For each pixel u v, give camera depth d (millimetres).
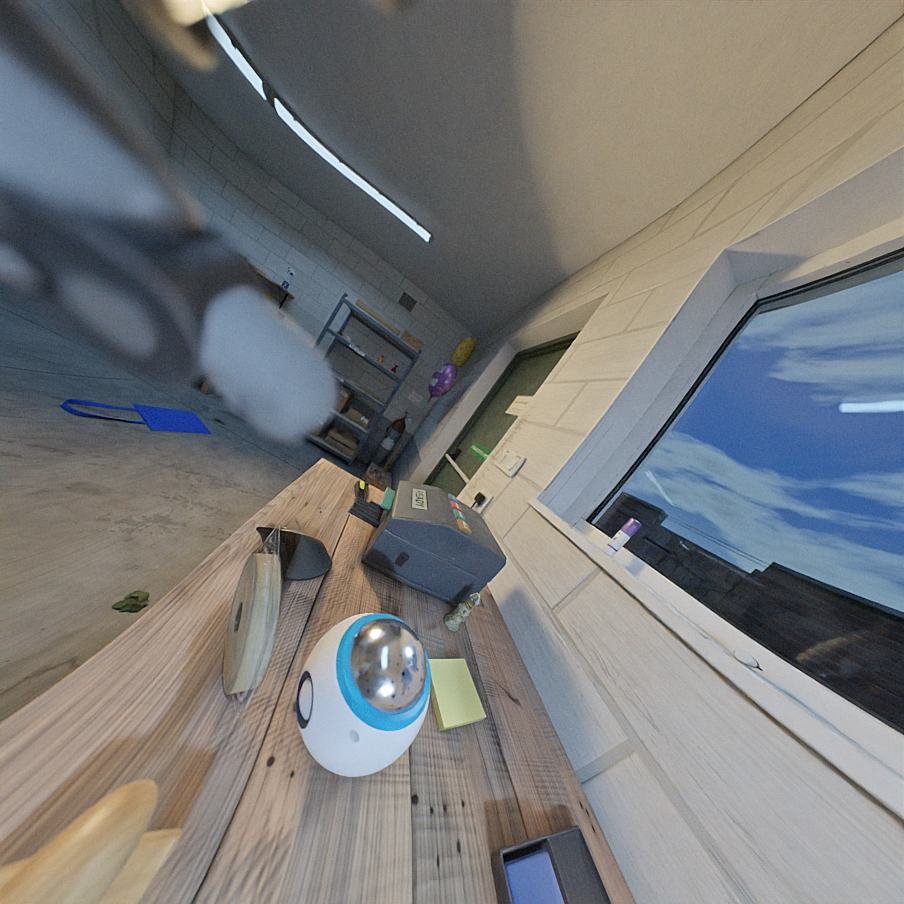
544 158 799
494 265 1606
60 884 63
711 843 171
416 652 165
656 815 189
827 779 154
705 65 515
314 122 1221
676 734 202
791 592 1672
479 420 1853
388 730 128
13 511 624
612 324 697
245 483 1479
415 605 361
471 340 2187
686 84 535
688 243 552
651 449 544
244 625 133
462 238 1533
